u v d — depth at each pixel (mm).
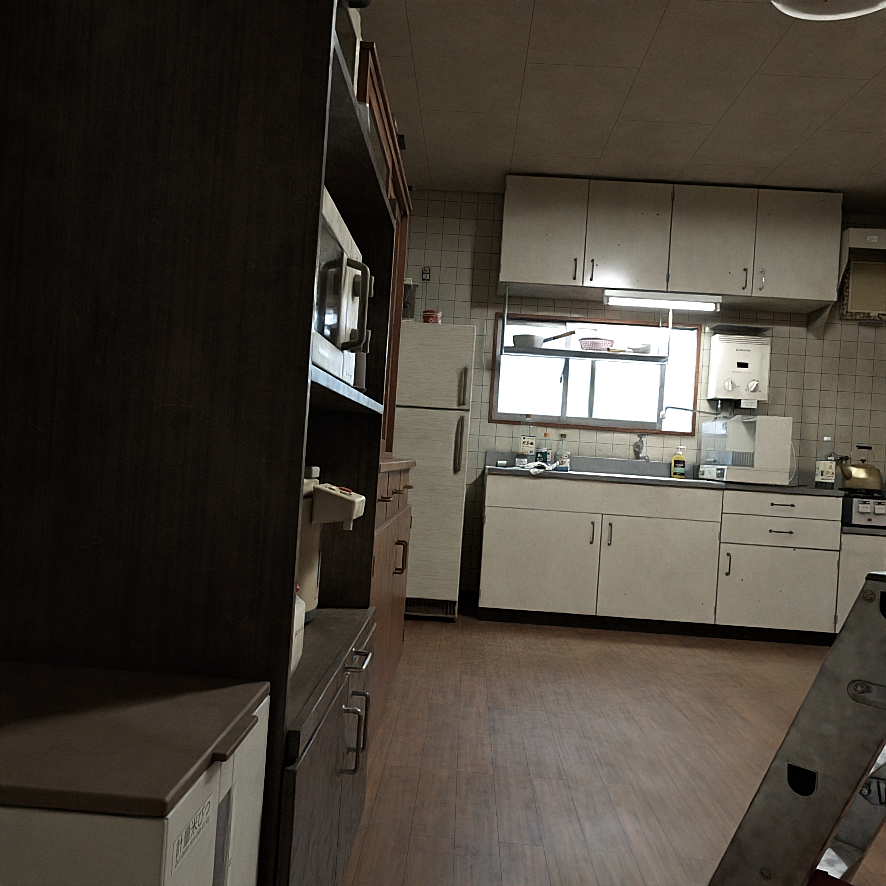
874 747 837
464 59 3003
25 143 928
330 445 1700
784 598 3870
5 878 584
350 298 1348
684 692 2938
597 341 4207
